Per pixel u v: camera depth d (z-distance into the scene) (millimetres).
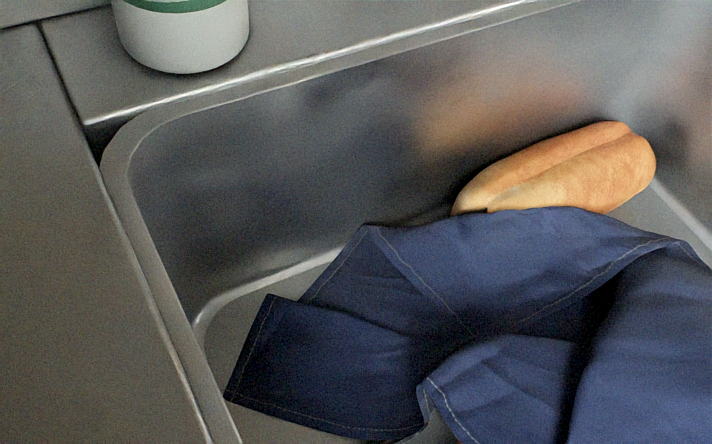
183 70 314
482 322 423
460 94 399
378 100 368
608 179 450
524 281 426
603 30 421
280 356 401
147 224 320
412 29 355
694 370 320
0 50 318
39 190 275
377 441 375
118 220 271
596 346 334
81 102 304
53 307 246
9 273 252
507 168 445
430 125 407
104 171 288
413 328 423
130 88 312
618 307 368
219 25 303
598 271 416
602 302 423
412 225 471
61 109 301
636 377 319
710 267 474
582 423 312
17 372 231
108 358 236
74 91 308
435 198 470
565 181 440
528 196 430
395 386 394
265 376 397
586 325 409
